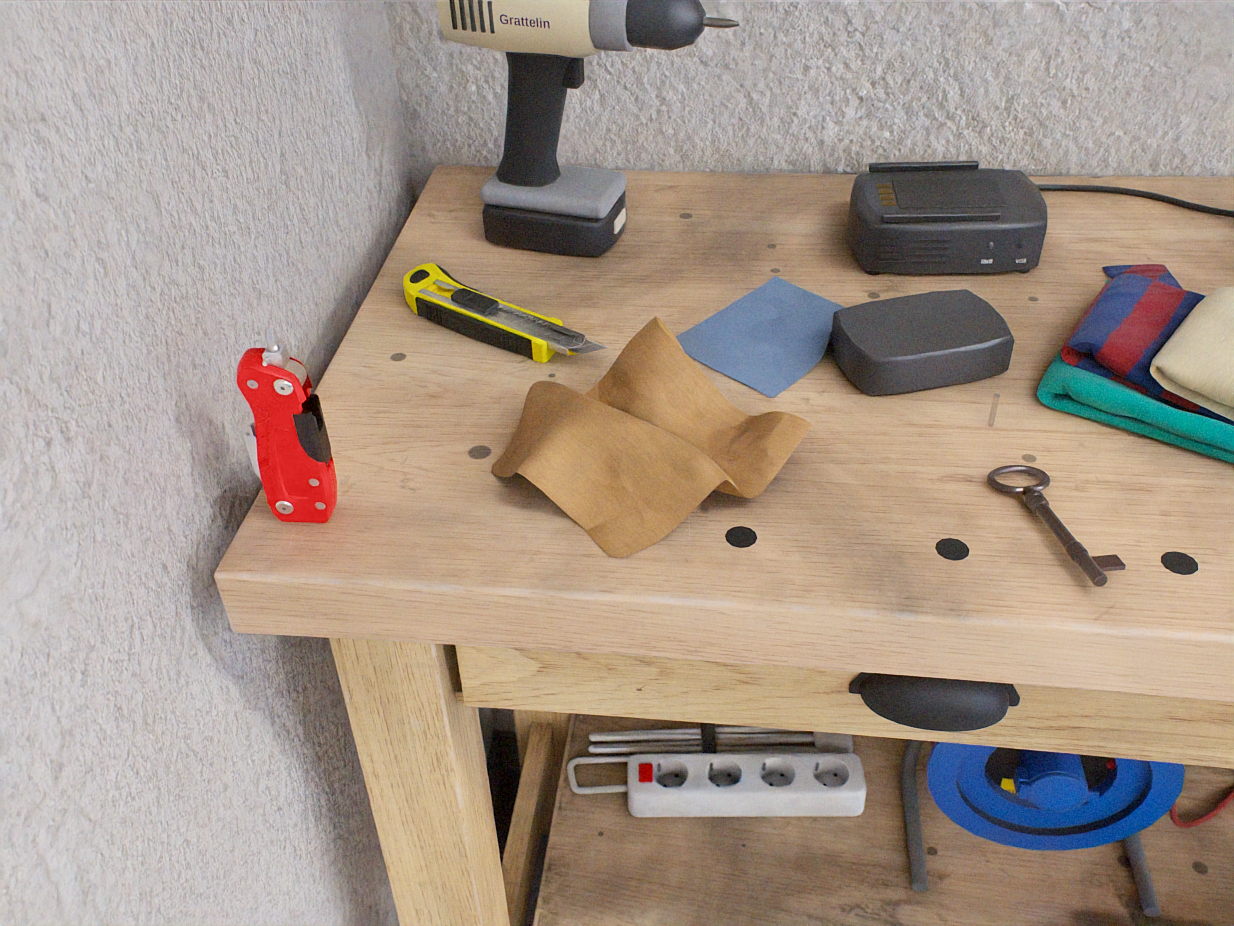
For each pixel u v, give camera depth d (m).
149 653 0.672
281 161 0.819
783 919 1.216
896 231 0.898
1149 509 0.707
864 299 0.900
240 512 0.777
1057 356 0.807
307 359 0.879
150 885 0.692
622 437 0.698
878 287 0.913
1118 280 0.856
